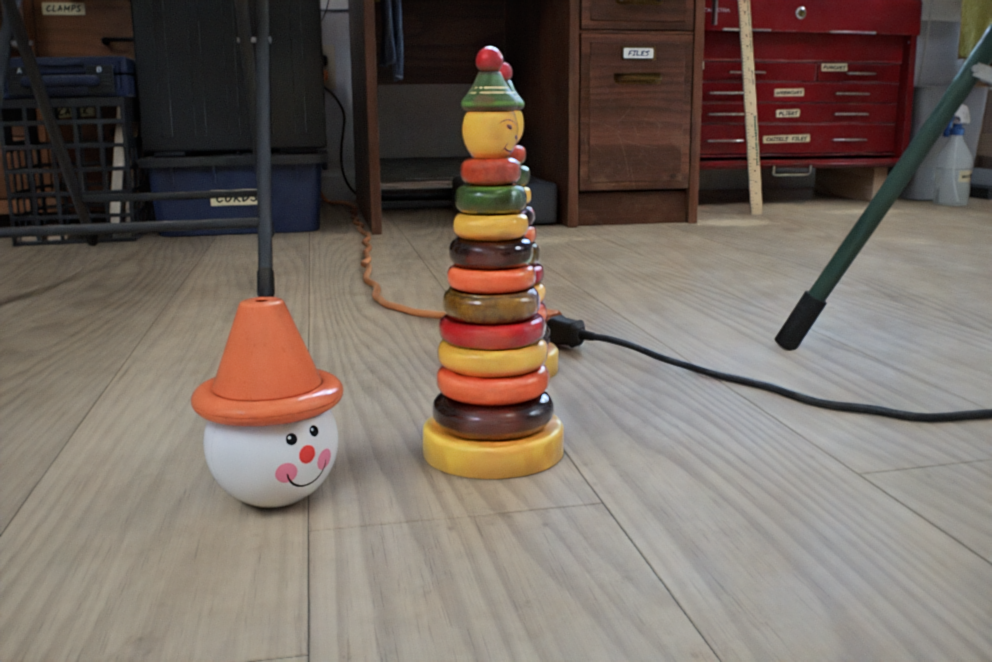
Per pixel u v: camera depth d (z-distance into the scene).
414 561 0.489
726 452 0.639
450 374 0.611
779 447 0.647
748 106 2.009
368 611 0.440
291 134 1.801
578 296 1.169
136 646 0.410
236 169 1.740
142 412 0.735
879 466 0.609
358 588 0.462
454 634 0.420
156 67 1.721
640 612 0.437
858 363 0.855
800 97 2.199
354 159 2.330
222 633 0.421
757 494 0.569
